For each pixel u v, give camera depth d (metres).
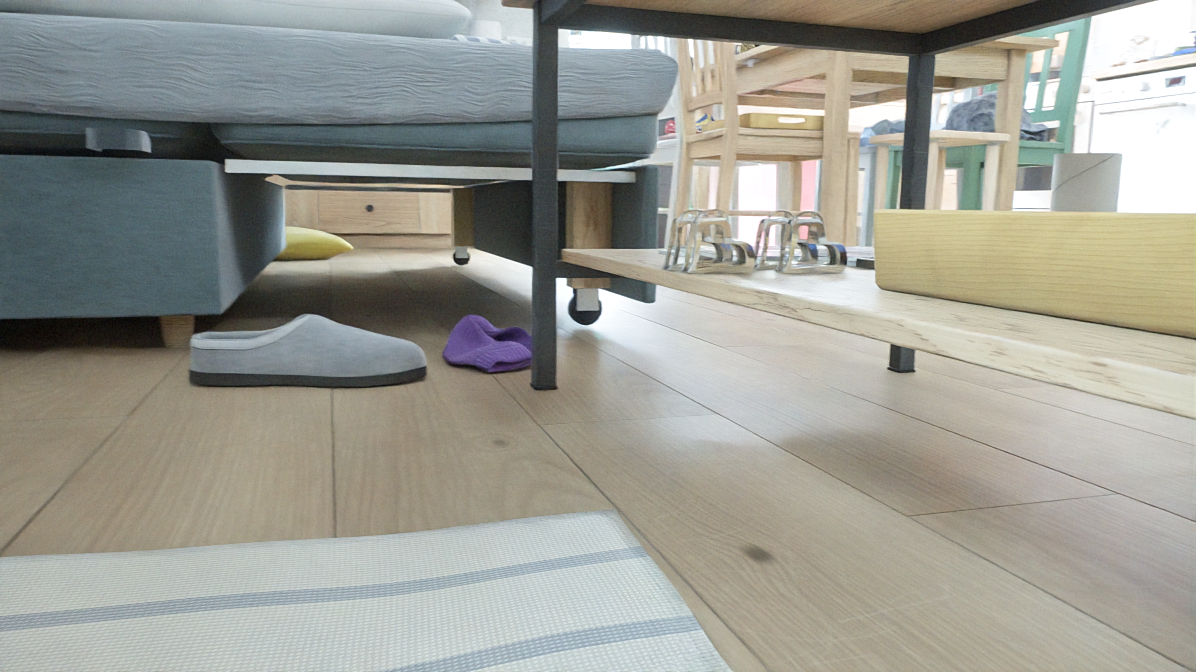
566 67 1.296
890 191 3.226
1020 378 1.147
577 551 0.525
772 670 0.410
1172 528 0.604
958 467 0.741
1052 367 0.324
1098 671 0.414
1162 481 0.711
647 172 1.371
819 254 0.805
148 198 1.170
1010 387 1.087
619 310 1.825
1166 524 0.612
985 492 0.676
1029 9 0.939
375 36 1.230
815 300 0.484
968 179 2.870
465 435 0.818
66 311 1.160
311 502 0.628
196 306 1.207
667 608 0.452
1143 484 0.702
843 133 2.630
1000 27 0.980
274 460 0.729
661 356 1.270
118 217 1.163
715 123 2.891
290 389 1.005
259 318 1.612
